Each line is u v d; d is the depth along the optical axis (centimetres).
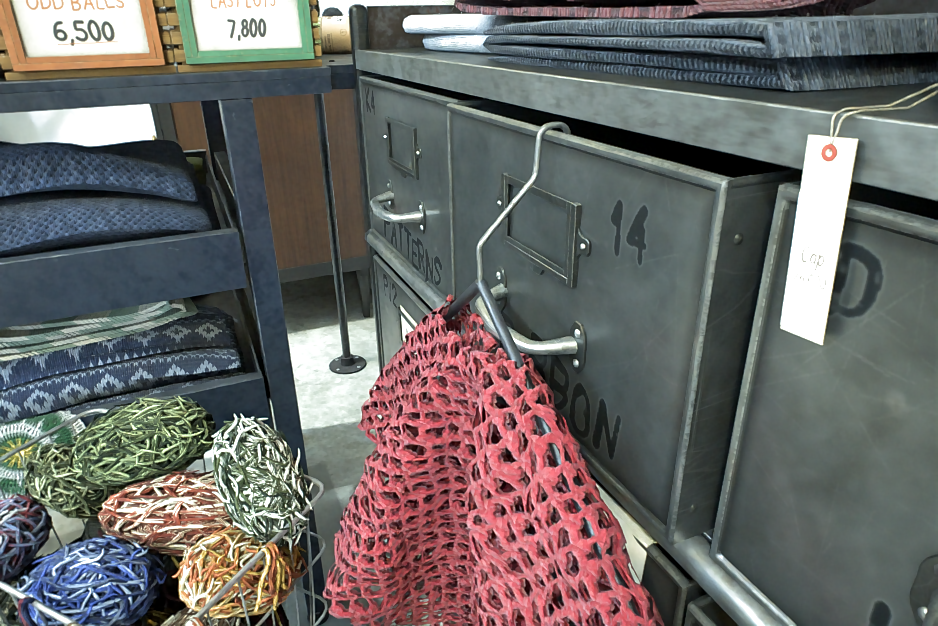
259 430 64.2
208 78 79.8
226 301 138.2
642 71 40.9
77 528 146.9
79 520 149.2
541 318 48.0
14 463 87.2
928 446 24.2
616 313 38.9
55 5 72.6
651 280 35.3
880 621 27.6
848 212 25.2
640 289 36.3
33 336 92.9
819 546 29.8
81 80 74.6
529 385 40.0
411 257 79.8
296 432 104.4
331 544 140.9
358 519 61.0
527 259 47.4
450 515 57.4
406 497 52.7
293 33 83.6
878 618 27.6
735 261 31.1
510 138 47.3
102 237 88.0
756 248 31.4
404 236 80.9
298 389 200.4
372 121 84.5
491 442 41.5
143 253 84.0
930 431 24.1
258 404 98.9
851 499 27.8
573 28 45.2
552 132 41.9
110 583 57.7
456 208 59.6
